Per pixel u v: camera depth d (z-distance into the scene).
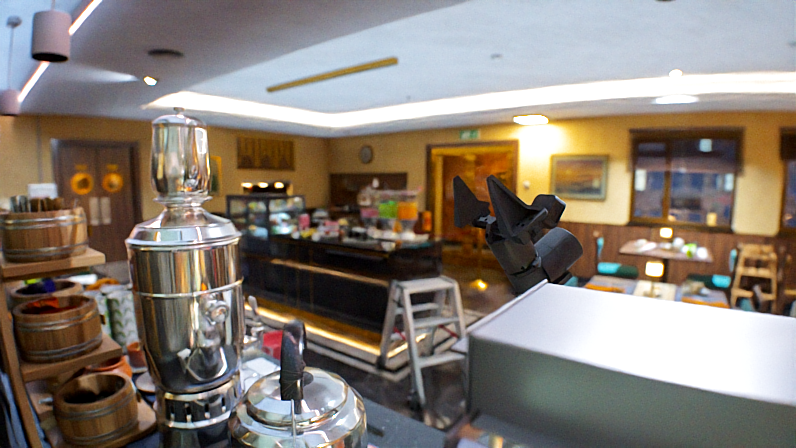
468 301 4.913
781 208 4.227
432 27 2.950
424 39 3.217
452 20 2.806
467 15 2.709
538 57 3.626
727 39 2.746
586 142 5.534
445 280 2.913
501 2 2.477
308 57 3.692
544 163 5.931
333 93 5.283
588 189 5.580
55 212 0.788
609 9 2.474
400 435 0.949
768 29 2.390
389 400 2.688
